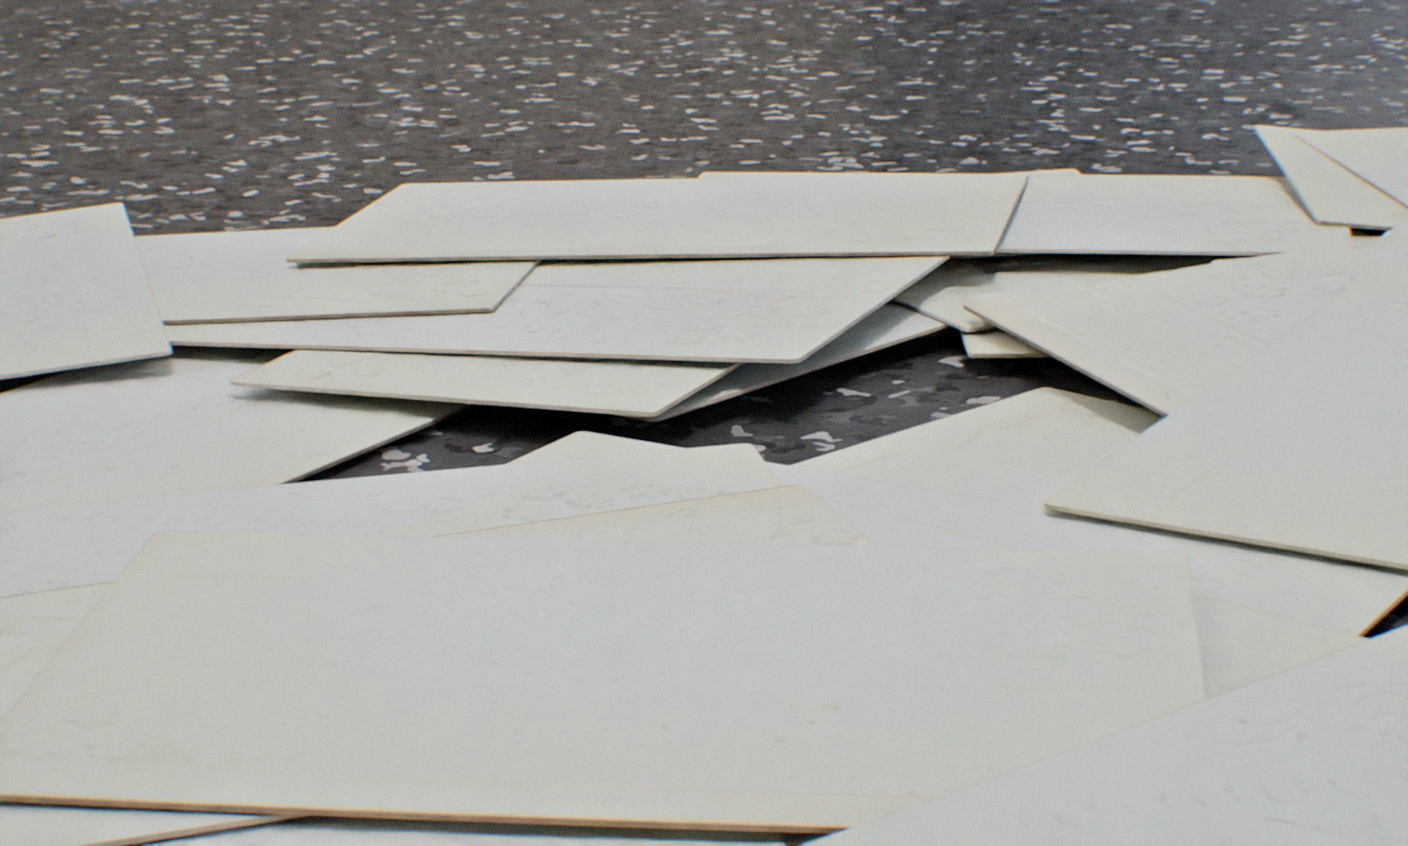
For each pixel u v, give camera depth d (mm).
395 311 332
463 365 311
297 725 210
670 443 296
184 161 455
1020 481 279
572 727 209
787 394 314
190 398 312
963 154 451
